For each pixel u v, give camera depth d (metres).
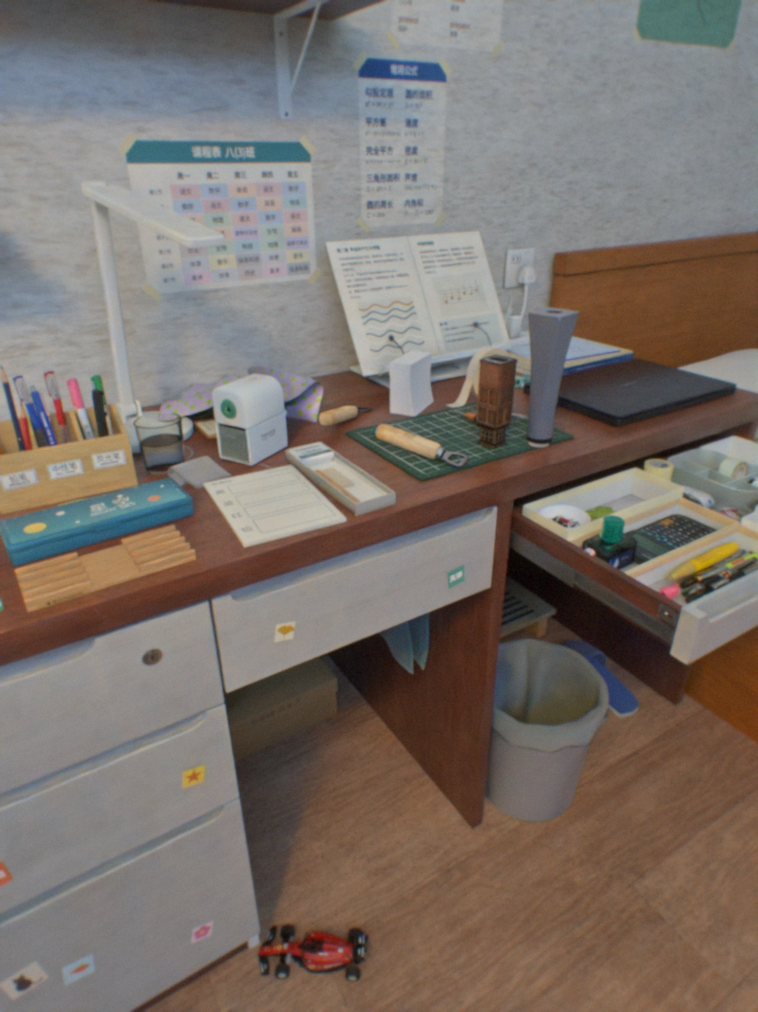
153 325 1.171
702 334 1.953
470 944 1.076
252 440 0.942
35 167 0.994
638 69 1.515
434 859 1.207
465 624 1.090
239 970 1.046
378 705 1.500
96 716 0.717
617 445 1.015
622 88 1.512
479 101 1.336
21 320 1.062
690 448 1.303
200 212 1.138
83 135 1.010
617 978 1.031
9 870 0.736
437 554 0.904
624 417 1.073
